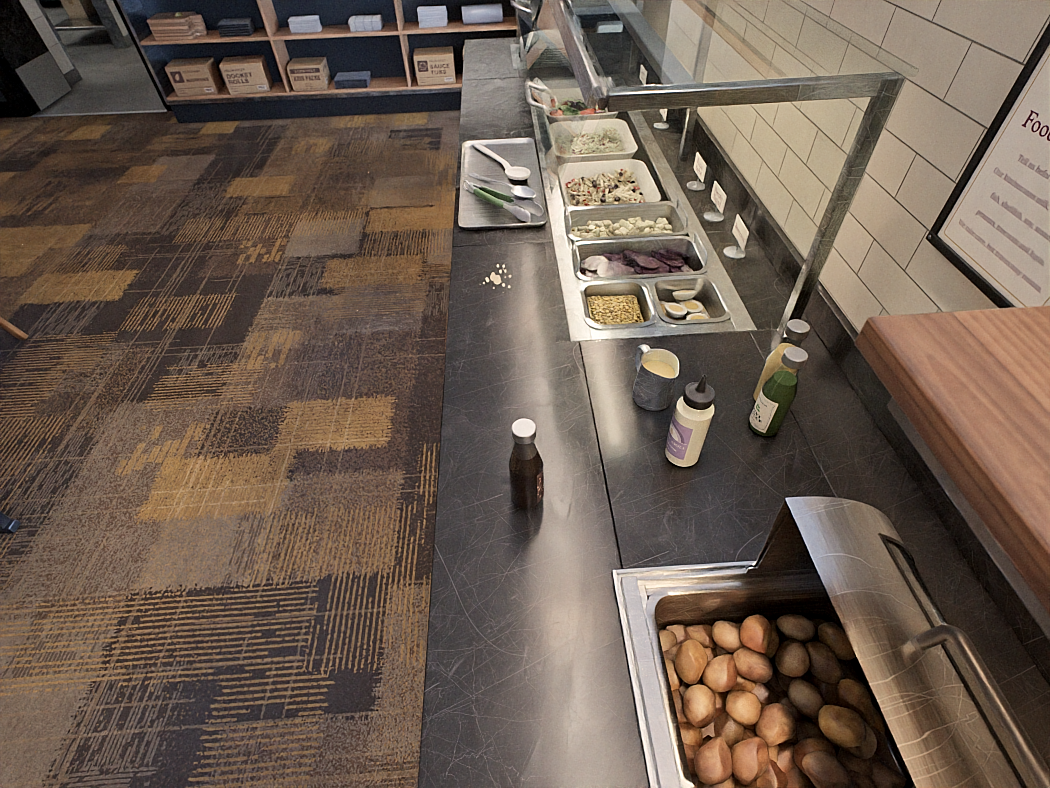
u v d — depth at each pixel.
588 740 0.660
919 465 0.880
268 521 1.914
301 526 1.896
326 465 2.072
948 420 0.371
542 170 1.702
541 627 0.752
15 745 1.474
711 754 0.678
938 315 0.444
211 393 2.352
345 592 1.730
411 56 4.408
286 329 2.634
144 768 1.427
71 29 5.960
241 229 3.291
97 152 4.112
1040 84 0.657
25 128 4.466
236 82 4.256
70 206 3.542
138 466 2.095
